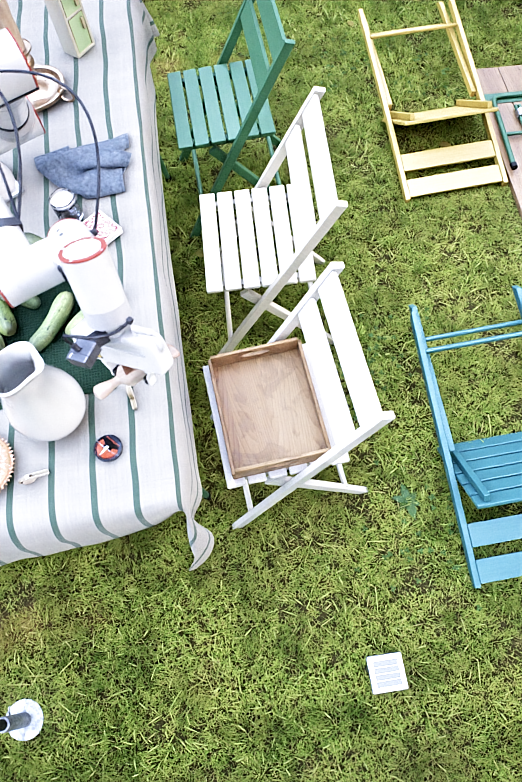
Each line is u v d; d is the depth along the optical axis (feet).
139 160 5.459
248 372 5.714
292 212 6.410
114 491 4.319
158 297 4.922
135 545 6.627
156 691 6.095
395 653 4.880
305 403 5.557
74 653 6.241
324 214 5.161
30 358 3.926
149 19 7.016
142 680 6.145
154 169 5.892
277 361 5.738
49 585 6.569
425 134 8.581
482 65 8.960
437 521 6.556
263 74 6.202
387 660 4.861
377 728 5.861
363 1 9.665
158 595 6.444
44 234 5.232
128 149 5.516
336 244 7.970
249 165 8.520
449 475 6.337
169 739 5.941
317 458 5.302
